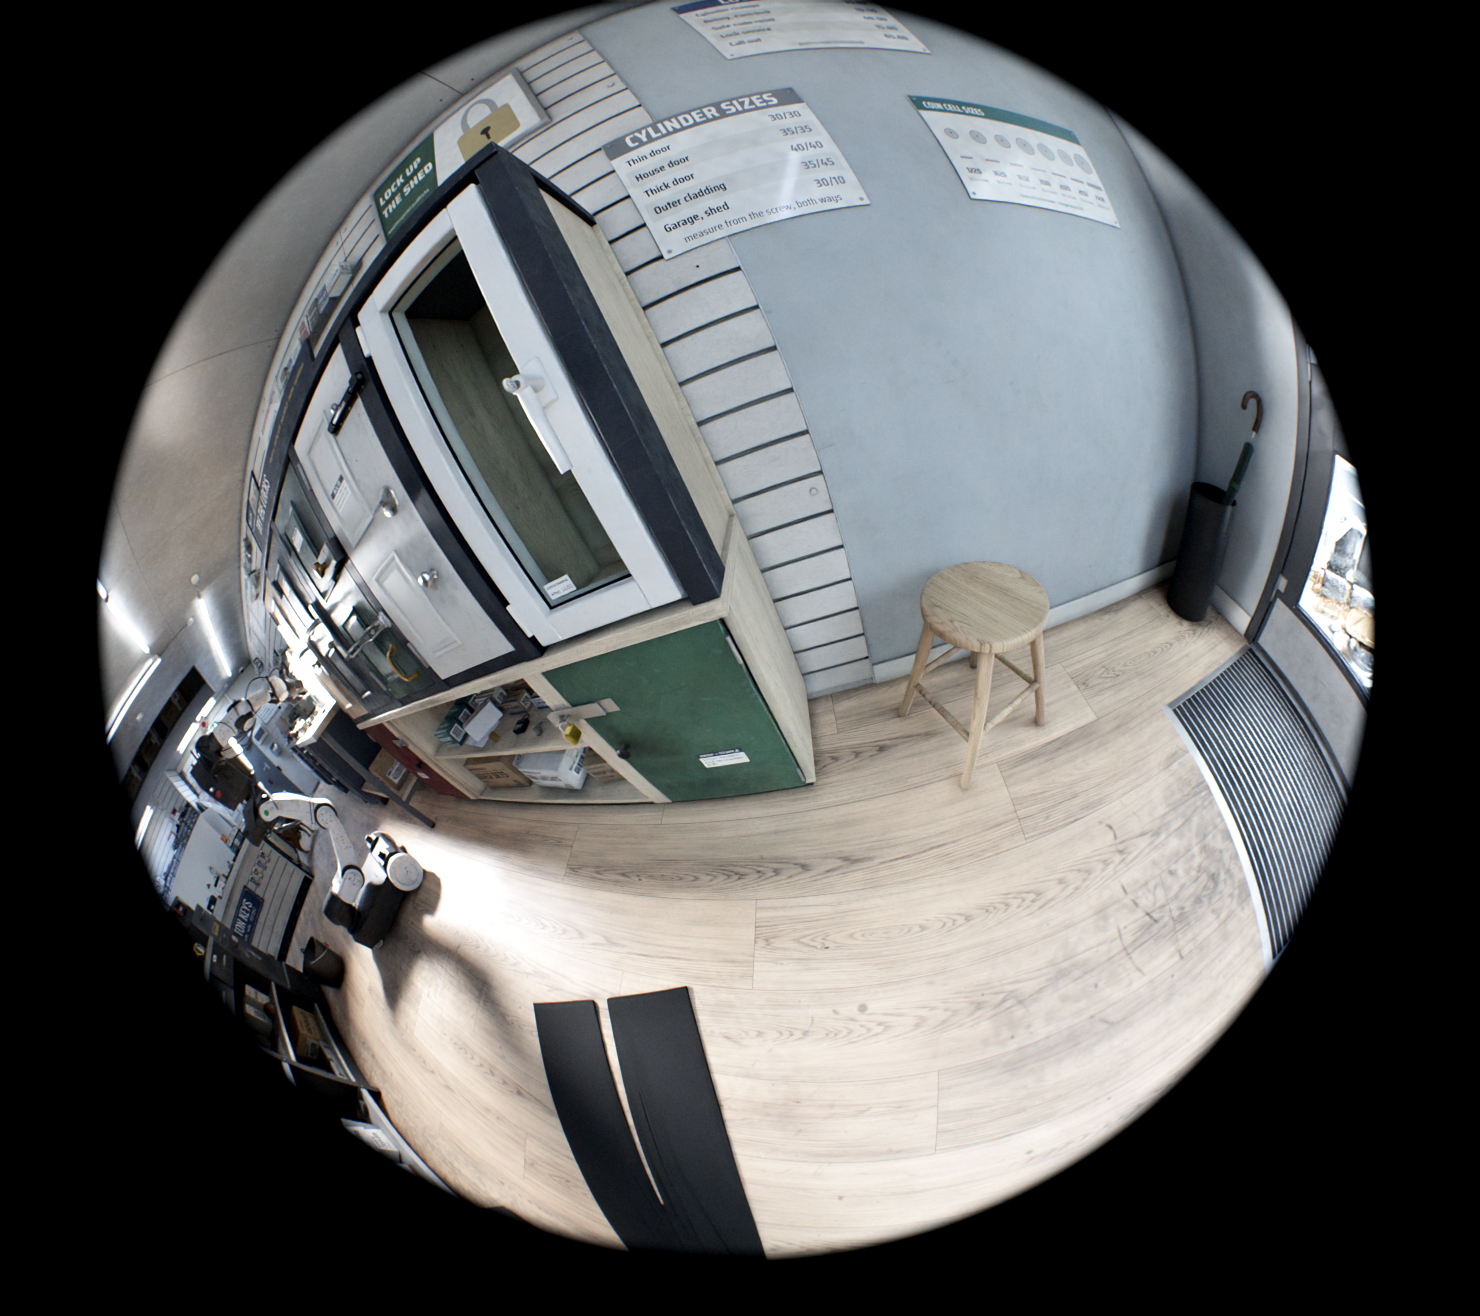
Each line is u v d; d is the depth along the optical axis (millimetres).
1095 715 655
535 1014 507
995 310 450
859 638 1032
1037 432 605
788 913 671
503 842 1122
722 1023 471
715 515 685
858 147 243
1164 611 682
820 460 734
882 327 536
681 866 869
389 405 327
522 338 299
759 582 853
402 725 1003
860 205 355
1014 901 461
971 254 376
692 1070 366
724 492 783
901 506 782
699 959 627
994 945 409
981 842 610
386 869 894
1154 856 302
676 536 460
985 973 369
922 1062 261
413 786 1300
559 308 277
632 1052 416
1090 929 300
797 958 570
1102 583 824
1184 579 569
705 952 640
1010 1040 210
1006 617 566
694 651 587
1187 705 452
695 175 328
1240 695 300
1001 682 909
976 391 584
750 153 285
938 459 699
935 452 690
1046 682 821
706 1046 423
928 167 242
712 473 757
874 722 1021
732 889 769
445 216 148
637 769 845
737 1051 401
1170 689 525
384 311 225
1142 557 731
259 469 576
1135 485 598
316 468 352
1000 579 647
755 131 238
